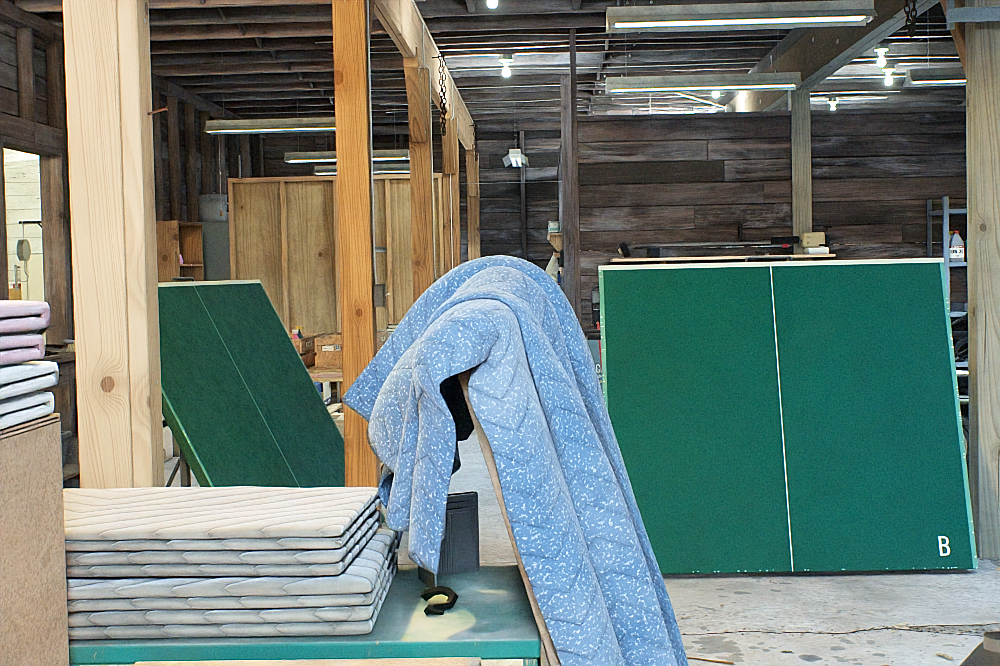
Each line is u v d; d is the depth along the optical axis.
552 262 16.512
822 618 5.216
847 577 5.882
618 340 6.241
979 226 6.131
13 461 1.623
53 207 9.734
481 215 16.952
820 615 5.261
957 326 10.662
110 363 2.717
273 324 7.041
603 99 15.074
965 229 10.629
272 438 6.360
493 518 7.466
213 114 14.372
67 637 1.791
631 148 10.685
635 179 10.693
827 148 10.636
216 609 1.881
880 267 6.295
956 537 5.927
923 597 5.504
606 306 6.290
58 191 9.728
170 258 11.600
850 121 10.623
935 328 6.201
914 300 6.243
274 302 12.944
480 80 13.290
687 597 5.593
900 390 6.124
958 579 5.799
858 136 10.624
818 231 10.666
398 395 2.085
